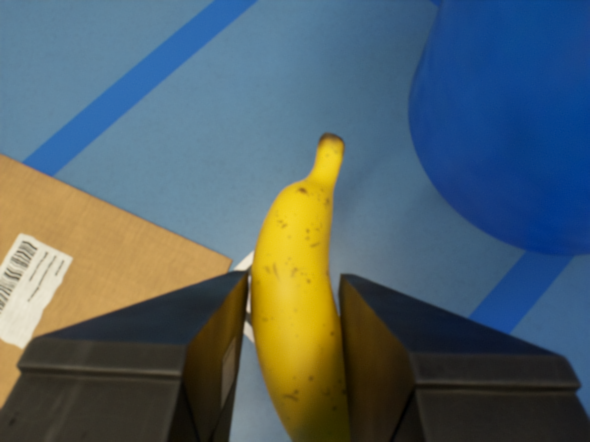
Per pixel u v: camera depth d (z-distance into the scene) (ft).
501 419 0.186
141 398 0.190
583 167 0.598
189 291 0.348
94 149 1.118
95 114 1.143
